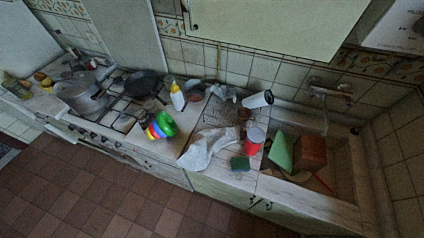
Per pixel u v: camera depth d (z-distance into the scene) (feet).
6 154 6.004
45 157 5.924
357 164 2.838
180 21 2.950
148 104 3.254
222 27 1.668
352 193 2.663
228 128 3.156
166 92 3.811
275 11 1.398
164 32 3.256
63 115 3.578
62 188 5.300
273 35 1.555
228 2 1.471
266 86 3.409
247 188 2.620
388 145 2.627
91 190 5.256
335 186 3.127
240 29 1.620
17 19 3.830
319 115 3.407
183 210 4.914
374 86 2.640
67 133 5.125
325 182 3.187
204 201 5.055
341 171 3.079
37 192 5.237
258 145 2.536
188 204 5.010
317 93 3.106
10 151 6.073
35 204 5.037
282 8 1.364
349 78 2.679
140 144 3.033
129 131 3.287
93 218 4.807
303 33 1.452
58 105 3.663
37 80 4.044
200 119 3.417
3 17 3.610
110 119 3.508
